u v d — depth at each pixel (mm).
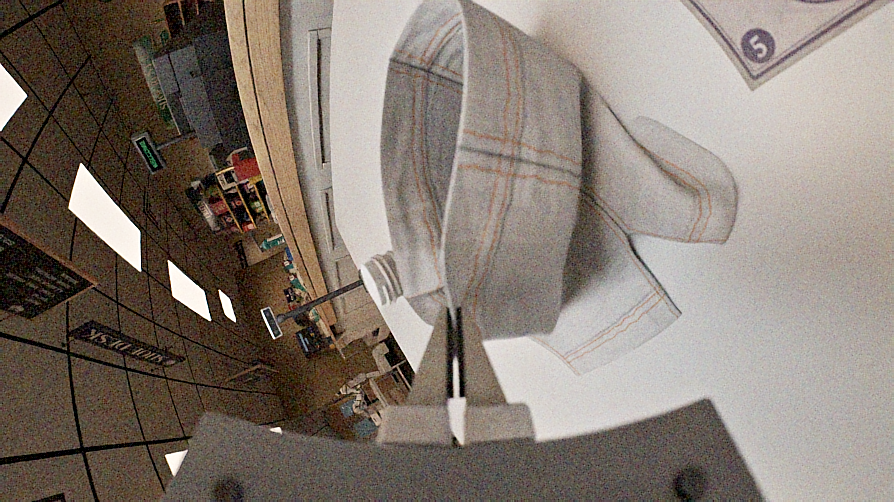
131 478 746
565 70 105
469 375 74
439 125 140
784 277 74
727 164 87
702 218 97
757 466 85
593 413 223
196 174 3420
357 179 542
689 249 118
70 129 985
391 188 119
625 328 168
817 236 56
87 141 1227
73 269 576
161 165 632
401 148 123
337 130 546
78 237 1058
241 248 6828
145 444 1041
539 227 110
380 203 479
